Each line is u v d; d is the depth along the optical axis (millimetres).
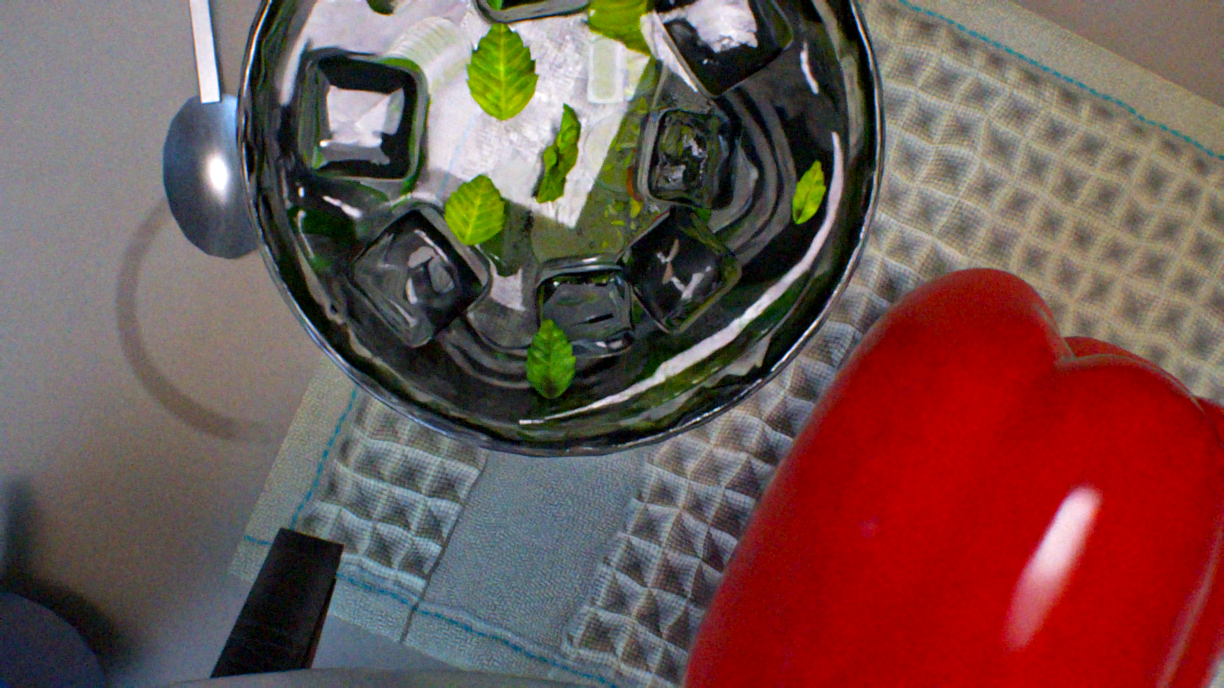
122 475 275
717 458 282
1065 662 204
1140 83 279
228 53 267
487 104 191
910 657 210
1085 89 279
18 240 268
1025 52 277
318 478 275
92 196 268
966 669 206
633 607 284
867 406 226
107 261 269
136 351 272
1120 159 281
